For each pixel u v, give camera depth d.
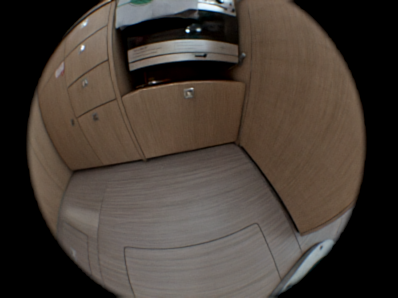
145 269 0.131
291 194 0.235
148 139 0.454
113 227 0.235
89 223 0.198
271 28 0.127
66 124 0.234
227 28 0.250
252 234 0.231
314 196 0.136
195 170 0.485
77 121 0.268
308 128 0.169
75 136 0.298
